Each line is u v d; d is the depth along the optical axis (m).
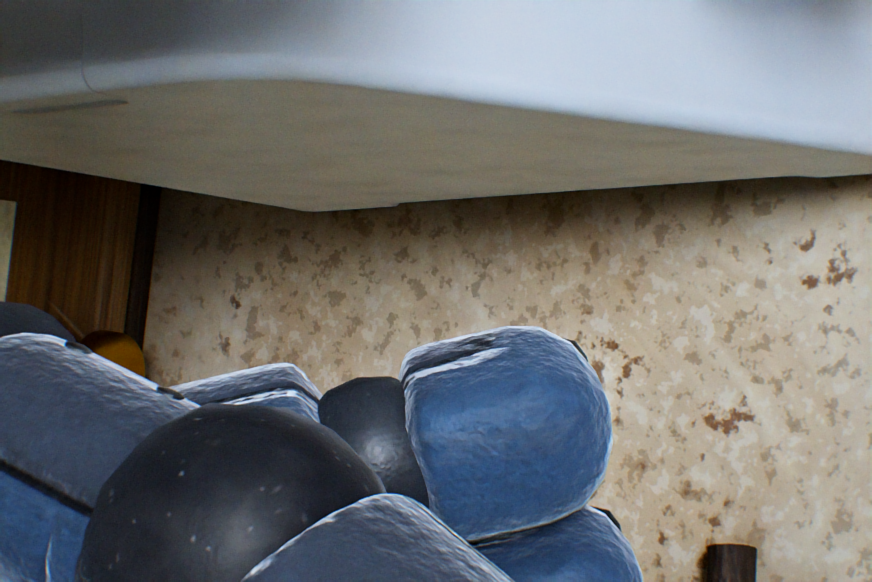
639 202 0.582
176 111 0.424
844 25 0.486
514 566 0.176
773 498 0.555
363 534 0.129
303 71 0.383
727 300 0.566
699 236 0.571
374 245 0.632
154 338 0.679
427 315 0.620
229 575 0.129
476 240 0.612
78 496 0.136
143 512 0.131
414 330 0.622
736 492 0.561
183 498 0.130
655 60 0.442
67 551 0.135
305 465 0.133
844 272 0.547
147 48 0.387
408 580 0.127
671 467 0.572
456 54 0.404
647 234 0.580
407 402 0.169
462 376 0.169
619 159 0.504
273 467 0.132
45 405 0.140
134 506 0.132
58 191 0.634
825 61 0.481
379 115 0.430
